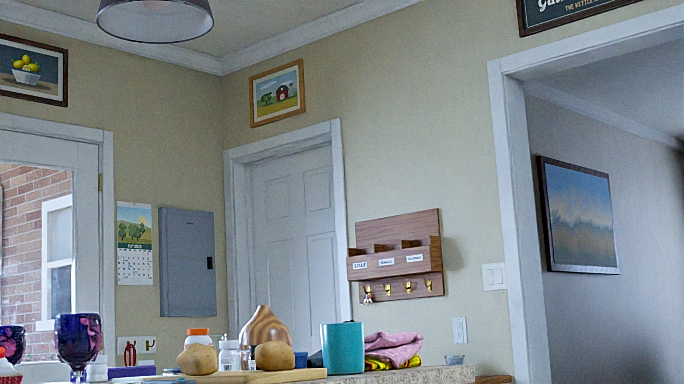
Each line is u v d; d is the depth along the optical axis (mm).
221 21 4382
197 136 4780
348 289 4161
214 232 4761
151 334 4330
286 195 4716
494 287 3630
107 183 4258
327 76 4422
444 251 3826
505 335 3576
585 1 3471
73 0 4009
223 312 4716
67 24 4204
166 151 4596
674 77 5824
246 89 4839
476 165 3757
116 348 4160
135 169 4421
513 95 3737
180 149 4672
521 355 3499
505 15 3732
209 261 4631
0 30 3958
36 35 4100
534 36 3625
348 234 4218
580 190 6012
